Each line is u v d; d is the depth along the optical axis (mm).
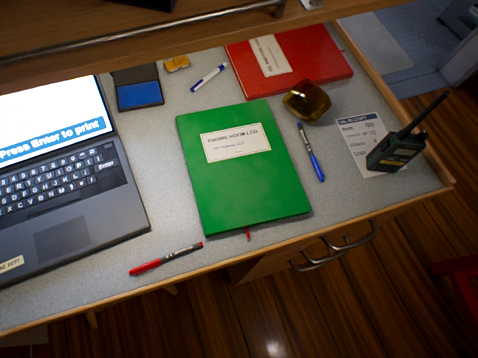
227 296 1328
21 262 658
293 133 817
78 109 718
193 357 1230
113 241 680
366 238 799
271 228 708
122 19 385
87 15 388
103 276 663
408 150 673
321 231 699
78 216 703
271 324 1281
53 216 702
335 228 704
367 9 410
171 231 705
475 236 1440
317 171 760
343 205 732
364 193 745
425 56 1918
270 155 765
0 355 992
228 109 825
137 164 777
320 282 1352
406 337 1263
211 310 1305
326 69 884
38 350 1239
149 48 364
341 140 808
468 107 1752
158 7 390
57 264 662
